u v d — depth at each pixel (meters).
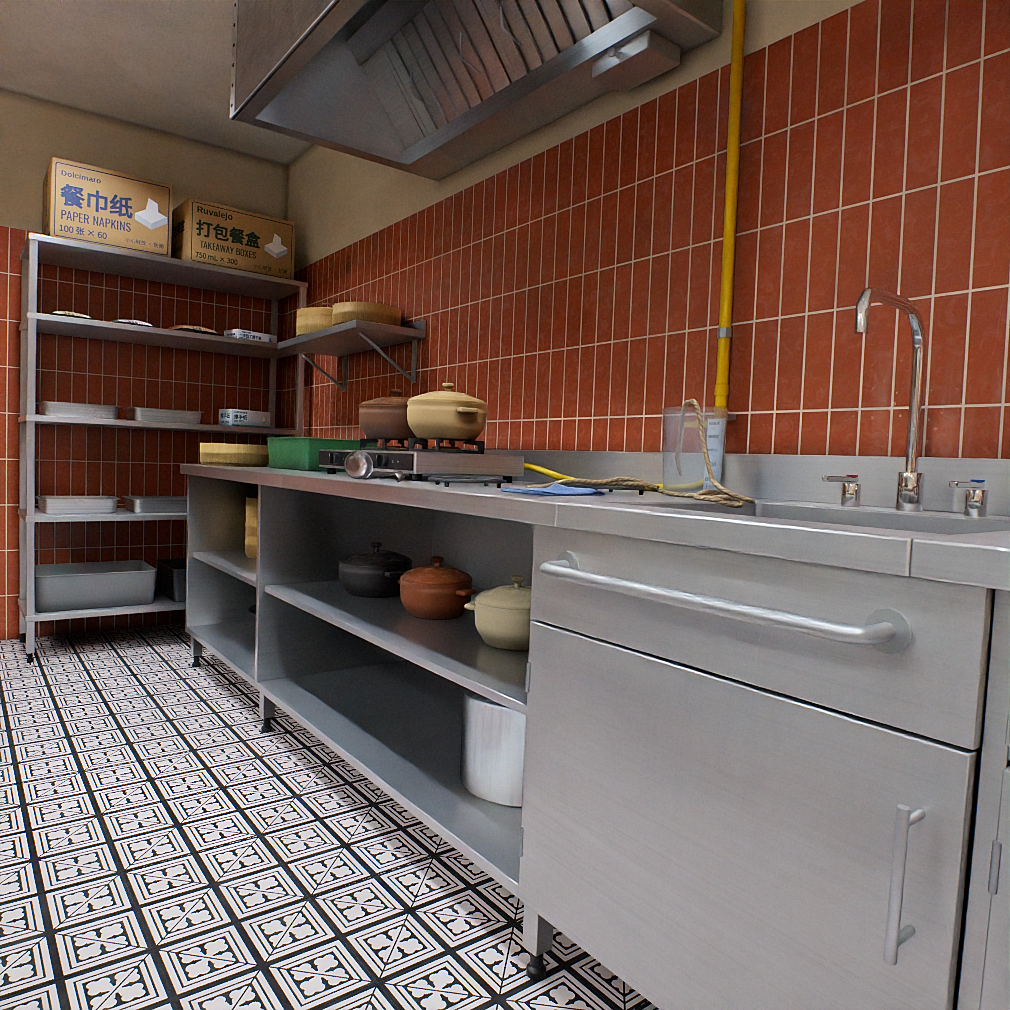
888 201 1.450
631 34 1.778
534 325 2.334
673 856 0.986
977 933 0.707
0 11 2.628
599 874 1.098
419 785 1.670
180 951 1.325
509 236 2.437
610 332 2.067
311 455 2.621
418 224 2.908
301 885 1.553
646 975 1.023
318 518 2.471
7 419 3.326
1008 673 0.688
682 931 0.973
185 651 3.332
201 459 2.950
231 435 3.947
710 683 0.939
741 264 1.724
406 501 1.539
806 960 0.830
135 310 3.621
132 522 3.676
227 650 2.737
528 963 1.315
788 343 1.628
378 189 3.179
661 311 1.919
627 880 1.053
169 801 1.900
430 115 2.505
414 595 1.944
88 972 1.257
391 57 2.440
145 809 1.850
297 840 1.737
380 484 1.634
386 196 3.121
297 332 3.164
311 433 3.758
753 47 1.693
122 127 3.527
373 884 1.569
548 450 2.221
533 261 2.337
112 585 3.259
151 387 3.689
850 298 1.514
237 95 2.260
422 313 2.882
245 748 2.268
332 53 2.494
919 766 0.734
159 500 3.404
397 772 1.735
